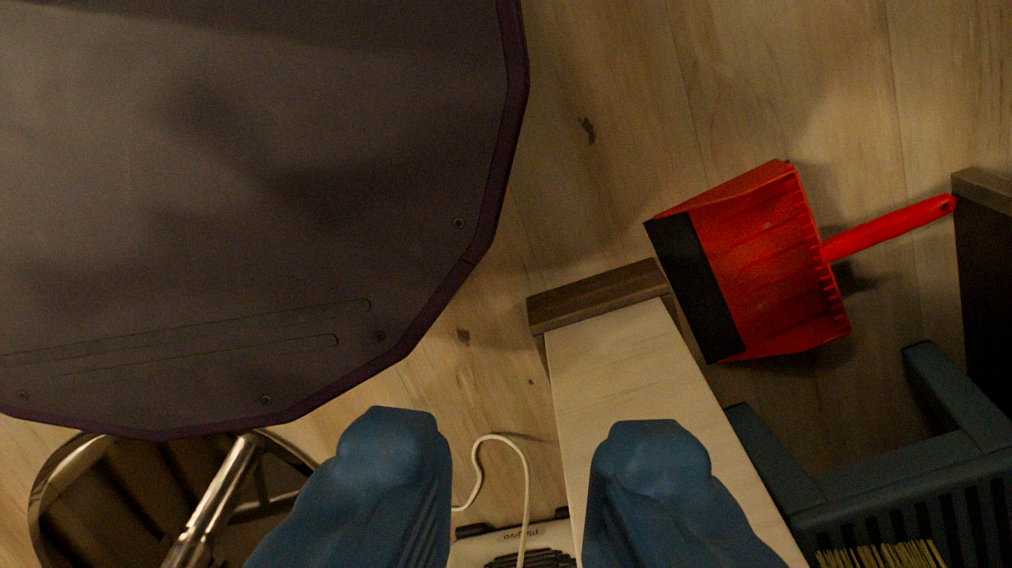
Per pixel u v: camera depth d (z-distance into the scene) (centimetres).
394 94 39.7
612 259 71.9
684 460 11.2
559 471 82.9
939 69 64.6
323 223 42.8
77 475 80.7
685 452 11.2
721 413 47.2
